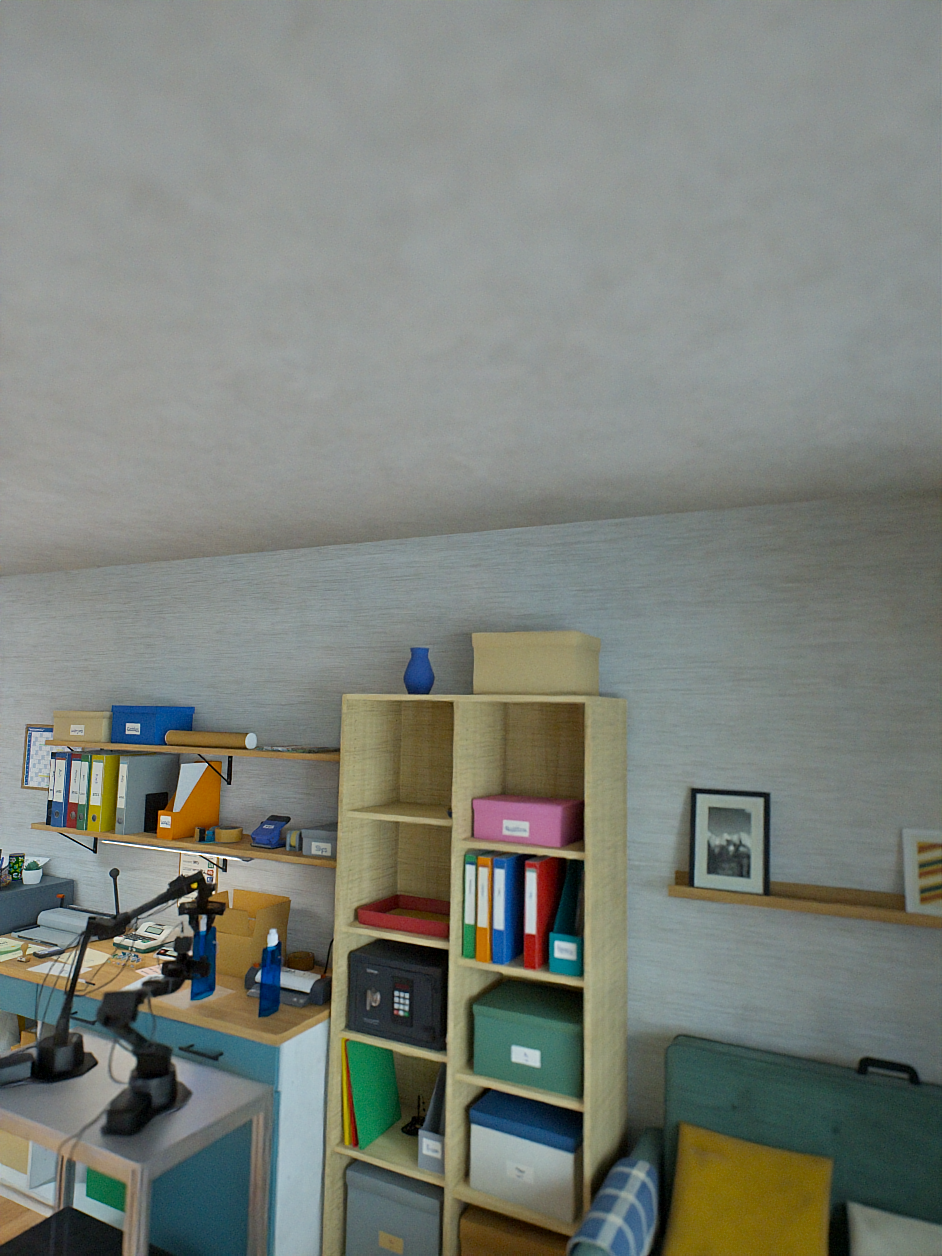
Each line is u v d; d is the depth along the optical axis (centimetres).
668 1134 232.7
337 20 79.8
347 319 141.0
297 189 105.9
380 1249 255.5
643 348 150.0
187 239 117.8
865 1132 210.4
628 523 279.3
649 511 270.3
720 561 263.6
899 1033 227.3
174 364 161.0
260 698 345.9
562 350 151.5
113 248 120.5
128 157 100.3
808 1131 216.1
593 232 114.1
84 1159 204.8
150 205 109.9
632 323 140.5
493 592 300.3
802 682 248.5
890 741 235.9
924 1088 210.4
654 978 259.3
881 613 240.5
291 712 337.5
